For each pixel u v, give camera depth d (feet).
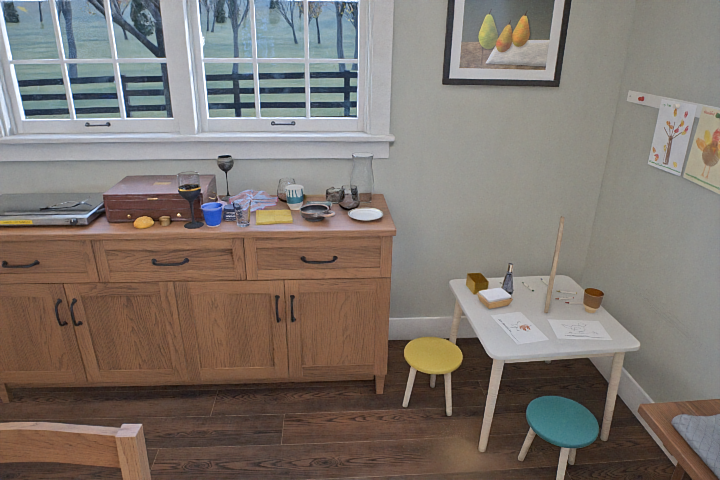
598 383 7.936
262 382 7.428
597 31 7.241
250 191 7.475
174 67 6.987
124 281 6.530
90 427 2.744
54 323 6.727
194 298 6.730
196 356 7.063
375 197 7.740
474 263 8.602
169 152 7.431
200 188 6.303
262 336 7.041
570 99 7.610
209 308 6.806
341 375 7.372
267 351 7.145
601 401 7.534
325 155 7.625
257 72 7.344
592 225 8.483
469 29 7.074
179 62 6.966
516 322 6.583
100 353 6.964
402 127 7.598
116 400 7.392
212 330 6.945
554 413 5.998
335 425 7.022
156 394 7.545
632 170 7.338
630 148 7.375
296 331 7.018
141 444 2.773
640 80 7.086
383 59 7.136
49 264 6.386
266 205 7.276
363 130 7.762
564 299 7.188
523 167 7.987
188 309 6.759
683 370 6.281
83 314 6.676
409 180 7.935
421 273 8.603
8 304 6.566
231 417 7.128
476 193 8.103
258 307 6.854
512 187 8.107
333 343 7.172
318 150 7.587
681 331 6.321
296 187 7.199
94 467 6.211
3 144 7.195
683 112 6.195
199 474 6.170
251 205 7.112
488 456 6.520
